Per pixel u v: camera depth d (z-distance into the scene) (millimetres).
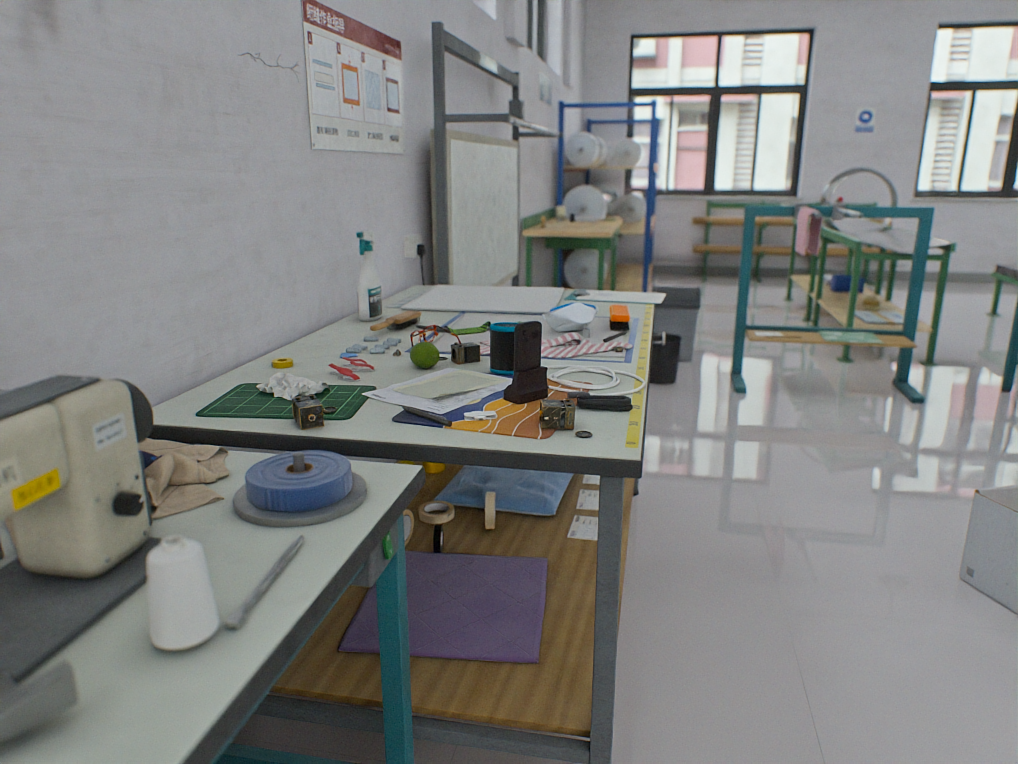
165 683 706
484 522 2279
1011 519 2167
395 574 1213
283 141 1964
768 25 8131
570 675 1592
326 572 900
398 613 1233
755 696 1834
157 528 1009
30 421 760
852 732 1717
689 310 4867
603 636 1328
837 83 8150
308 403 1339
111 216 1367
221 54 1673
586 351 1867
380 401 1492
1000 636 2069
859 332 4359
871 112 8158
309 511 1032
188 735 641
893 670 1929
